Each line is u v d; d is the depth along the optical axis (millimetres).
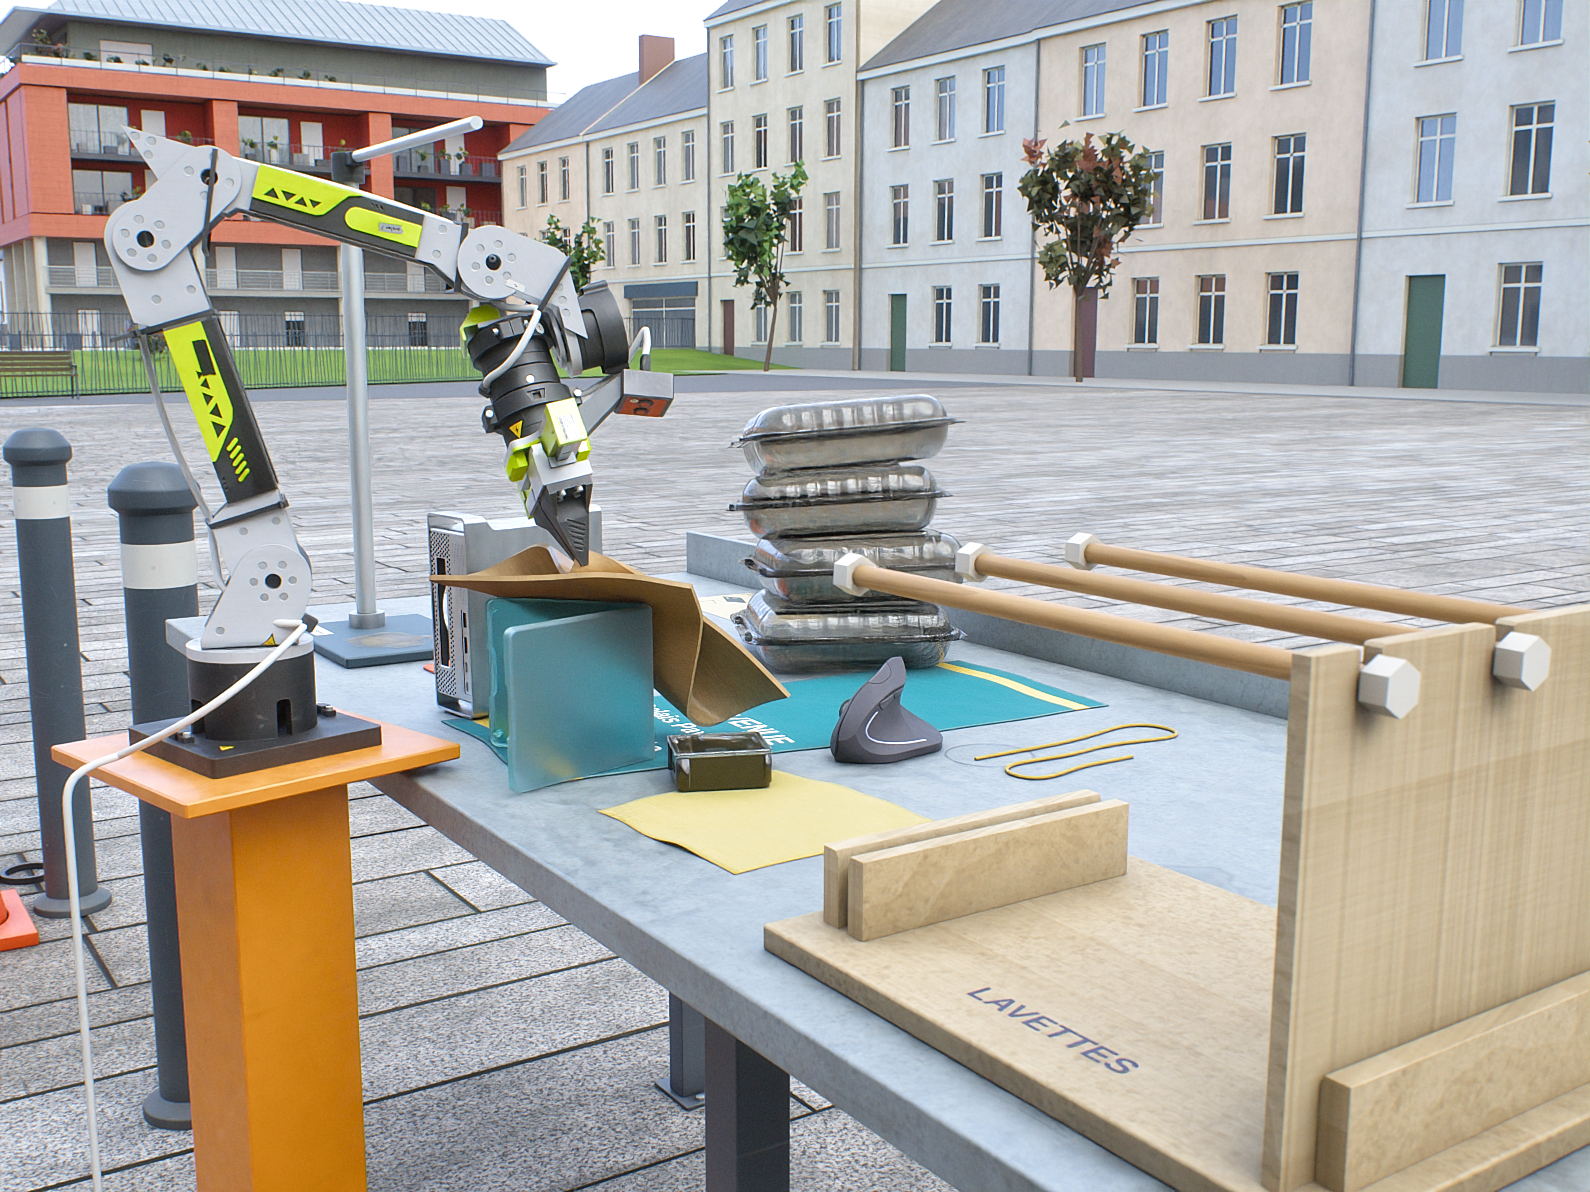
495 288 1204
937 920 881
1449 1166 622
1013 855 907
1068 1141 671
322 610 1975
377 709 1450
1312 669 566
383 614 1800
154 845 2205
